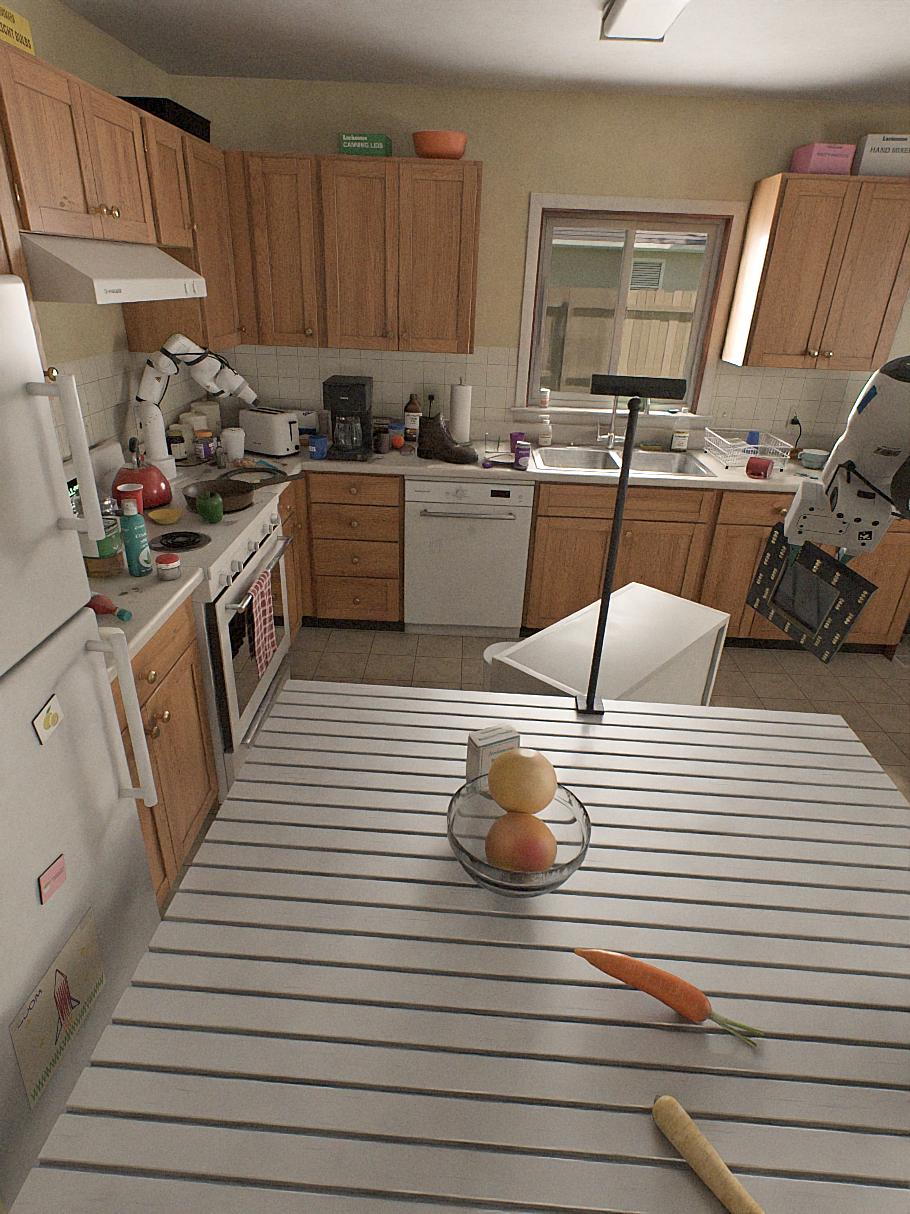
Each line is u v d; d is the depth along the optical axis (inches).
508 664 72.13
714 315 132.11
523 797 42.67
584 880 43.99
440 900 42.15
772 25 84.38
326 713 59.48
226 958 38.59
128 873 49.49
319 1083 32.75
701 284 133.41
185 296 85.54
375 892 42.51
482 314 133.22
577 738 57.61
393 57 103.17
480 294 131.68
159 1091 31.83
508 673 72.54
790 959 39.37
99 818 45.03
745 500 123.47
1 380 33.63
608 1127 31.19
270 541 100.55
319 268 119.53
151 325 106.43
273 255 118.43
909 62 95.71
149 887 53.11
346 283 120.02
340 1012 35.55
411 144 121.38
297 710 59.72
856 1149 30.77
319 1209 28.06
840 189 111.52
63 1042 41.90
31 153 63.73
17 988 37.17
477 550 128.94
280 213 115.60
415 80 114.93
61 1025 41.59
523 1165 29.72
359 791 50.71
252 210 115.31
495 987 37.12
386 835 46.85
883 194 111.64
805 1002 37.36
